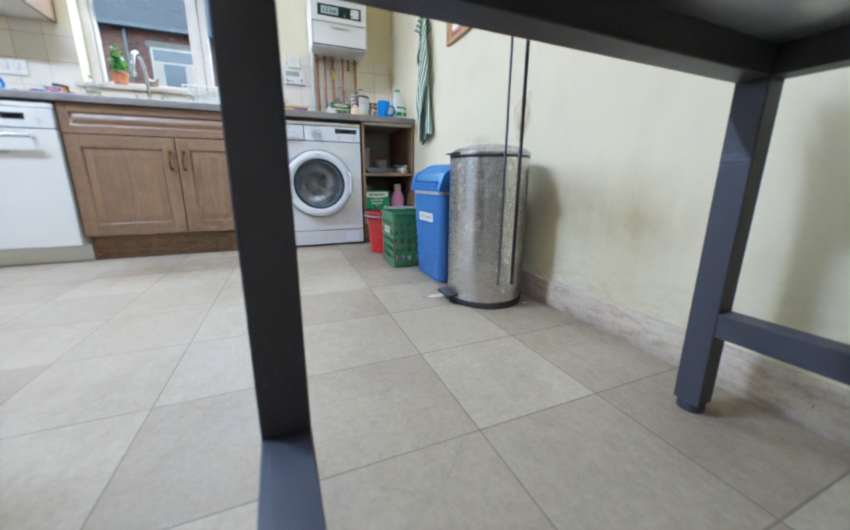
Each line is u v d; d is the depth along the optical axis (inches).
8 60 78.52
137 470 21.37
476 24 13.95
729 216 23.28
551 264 49.33
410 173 99.65
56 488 20.11
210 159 79.09
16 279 62.09
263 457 11.73
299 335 12.28
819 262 24.19
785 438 24.13
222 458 22.30
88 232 73.50
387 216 72.46
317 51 97.87
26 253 72.24
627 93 36.49
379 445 23.42
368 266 71.93
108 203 73.77
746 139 22.09
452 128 74.51
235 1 9.52
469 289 48.32
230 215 83.24
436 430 24.83
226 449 23.04
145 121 73.17
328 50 97.10
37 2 74.35
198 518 18.35
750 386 28.04
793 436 24.32
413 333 40.54
